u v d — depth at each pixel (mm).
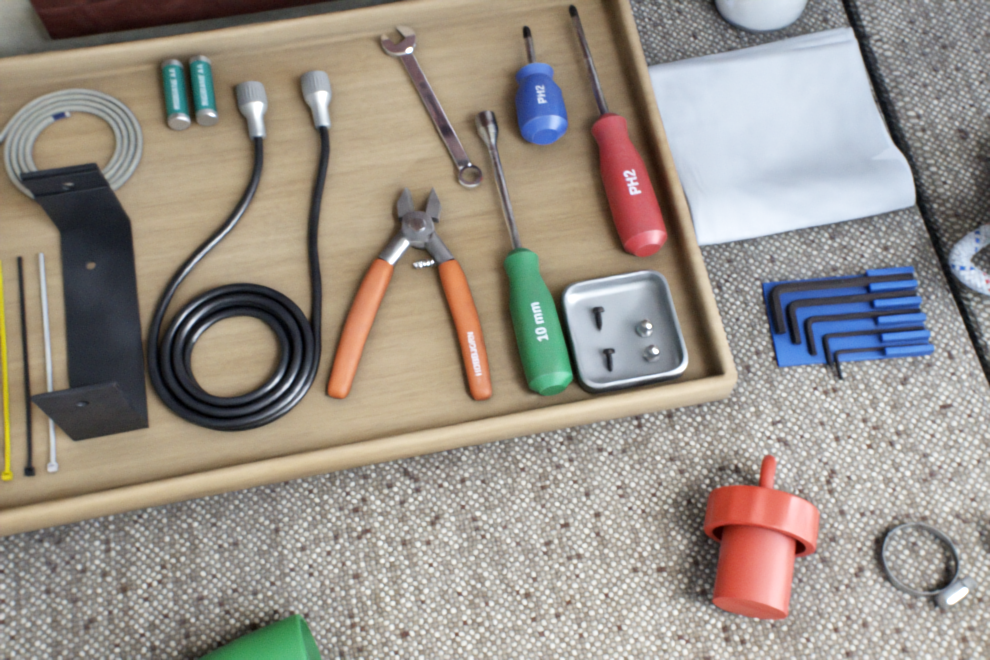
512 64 873
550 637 718
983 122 857
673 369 772
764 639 717
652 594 727
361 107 859
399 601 727
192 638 720
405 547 740
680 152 843
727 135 849
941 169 843
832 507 748
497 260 810
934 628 719
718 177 826
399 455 752
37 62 851
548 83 831
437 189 832
